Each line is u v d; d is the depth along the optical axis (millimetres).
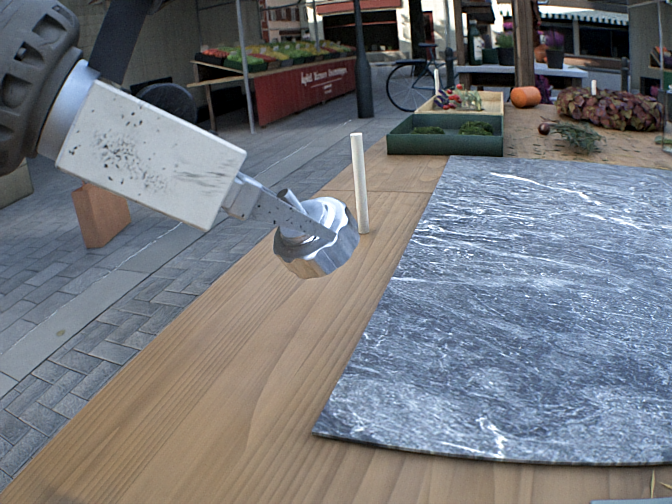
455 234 441
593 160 674
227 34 8941
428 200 547
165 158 191
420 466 208
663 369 231
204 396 267
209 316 352
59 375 1531
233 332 330
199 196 204
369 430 229
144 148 185
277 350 306
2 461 1089
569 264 365
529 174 603
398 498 191
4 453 1125
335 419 238
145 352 311
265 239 481
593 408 217
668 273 330
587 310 302
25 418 1292
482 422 224
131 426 242
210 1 8183
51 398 1404
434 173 647
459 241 426
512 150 747
